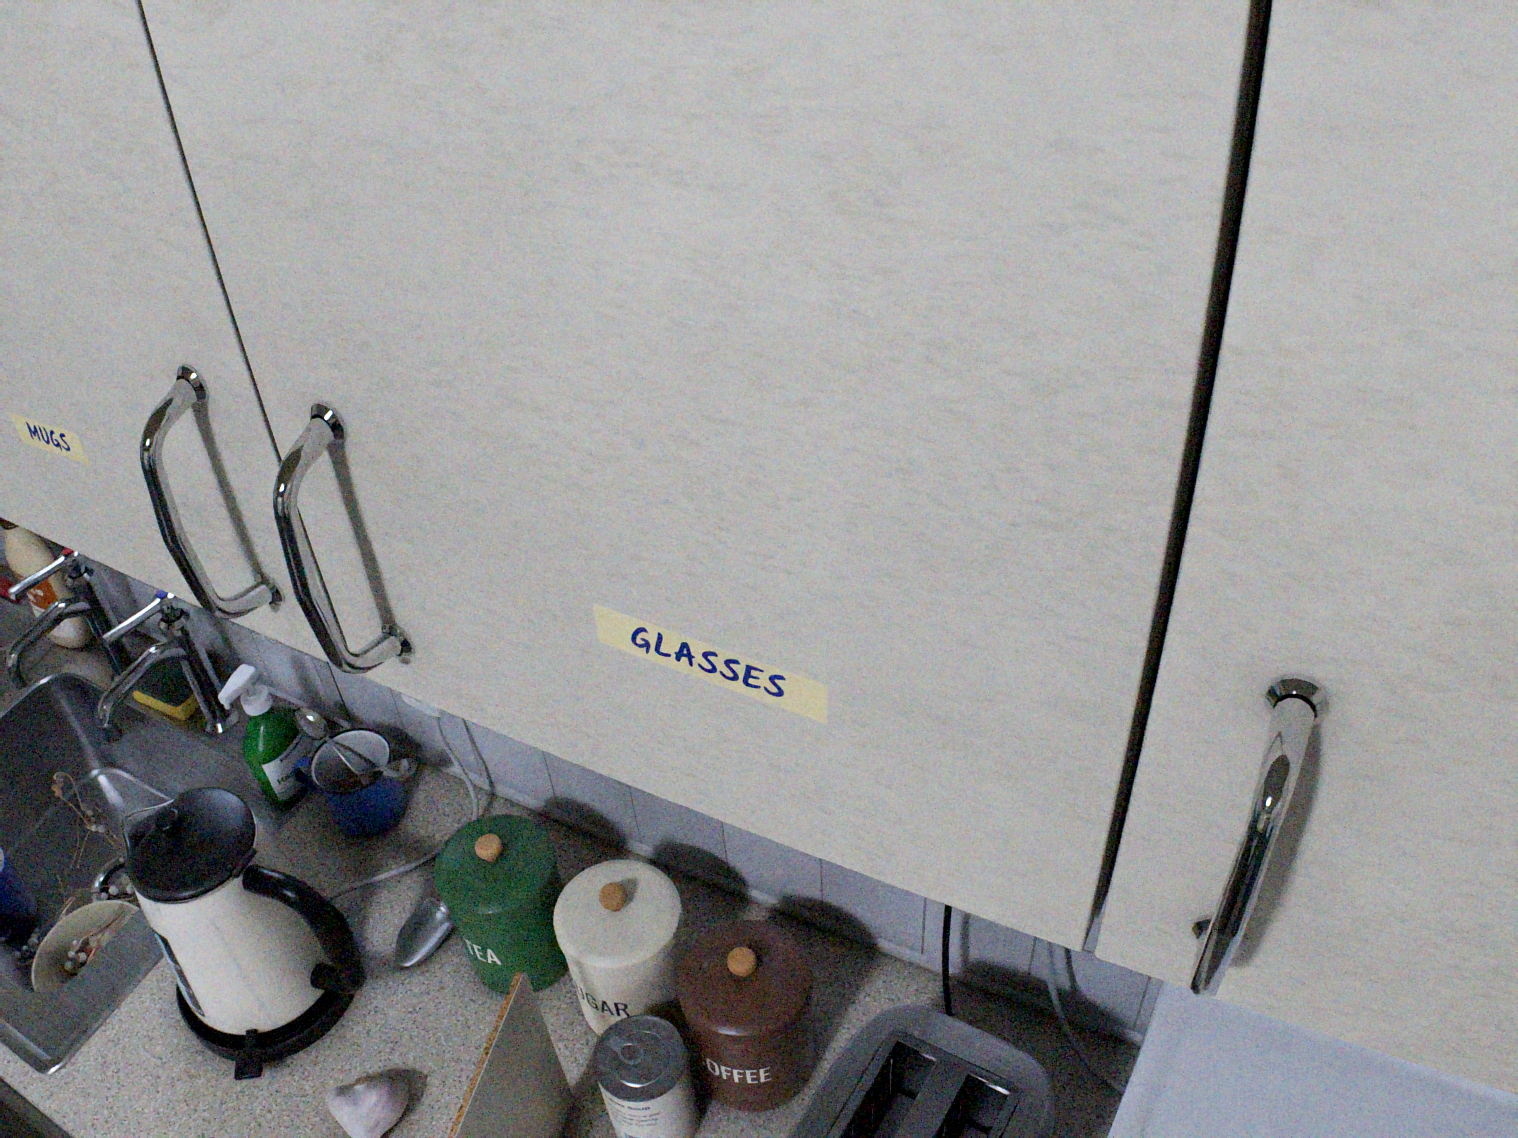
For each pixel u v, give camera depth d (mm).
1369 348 297
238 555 638
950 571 409
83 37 453
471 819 1271
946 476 387
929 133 320
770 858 1122
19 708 1435
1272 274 298
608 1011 1025
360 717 1350
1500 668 330
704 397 414
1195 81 279
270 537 610
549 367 441
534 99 373
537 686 570
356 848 1246
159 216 498
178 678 1403
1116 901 470
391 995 1110
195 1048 1066
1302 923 429
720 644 488
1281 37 263
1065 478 366
